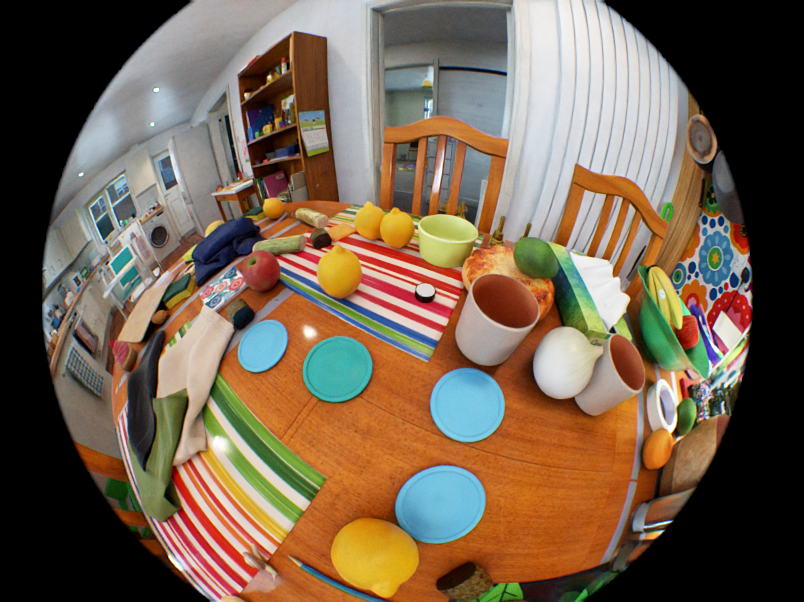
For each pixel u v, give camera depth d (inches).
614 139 13.32
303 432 6.38
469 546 2.96
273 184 56.06
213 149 67.27
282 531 3.06
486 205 20.04
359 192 52.73
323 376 8.09
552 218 30.58
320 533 3.39
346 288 10.19
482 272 10.74
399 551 2.25
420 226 13.15
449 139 76.48
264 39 18.95
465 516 3.93
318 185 47.68
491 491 4.59
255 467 4.84
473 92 58.85
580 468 4.11
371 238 15.43
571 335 6.04
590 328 7.20
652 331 6.09
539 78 15.59
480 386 7.71
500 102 56.78
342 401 7.38
